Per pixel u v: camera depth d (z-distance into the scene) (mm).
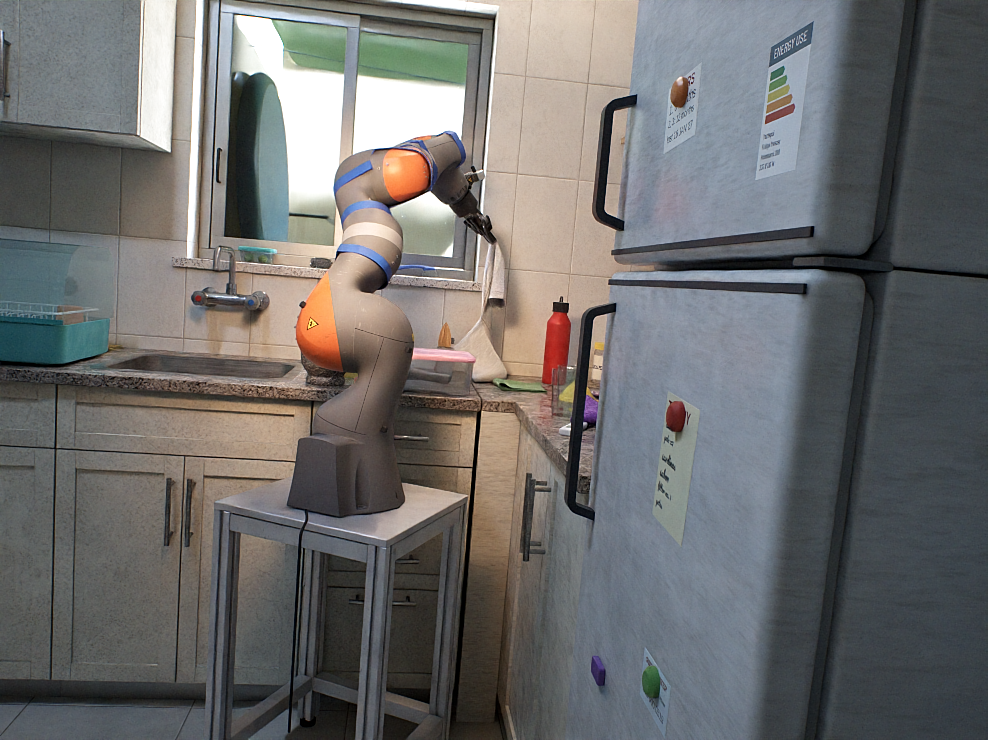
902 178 578
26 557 1923
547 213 2522
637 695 886
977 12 565
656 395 893
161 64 2227
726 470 693
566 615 1395
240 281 2445
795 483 595
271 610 2004
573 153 2508
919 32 569
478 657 2054
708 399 744
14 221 2354
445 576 1803
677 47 905
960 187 580
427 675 2062
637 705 883
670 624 800
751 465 645
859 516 605
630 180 1060
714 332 741
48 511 1907
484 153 2580
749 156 691
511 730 1825
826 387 588
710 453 730
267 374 2348
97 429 1904
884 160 584
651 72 999
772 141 648
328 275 1658
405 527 1539
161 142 2275
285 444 1951
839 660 618
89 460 1903
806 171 589
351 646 2039
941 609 621
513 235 2519
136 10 2040
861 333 598
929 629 622
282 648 2011
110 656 1974
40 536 1912
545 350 2399
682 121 869
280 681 2021
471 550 2017
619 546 993
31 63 2036
